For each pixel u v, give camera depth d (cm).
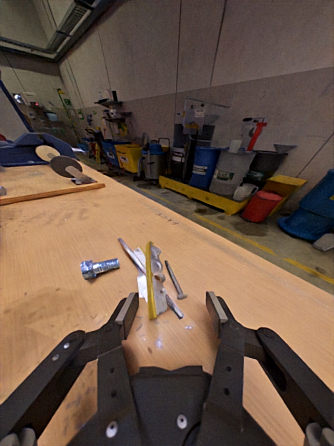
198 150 166.6
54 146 65.2
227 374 5.9
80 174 40.3
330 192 113.0
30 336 12.8
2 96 137.7
